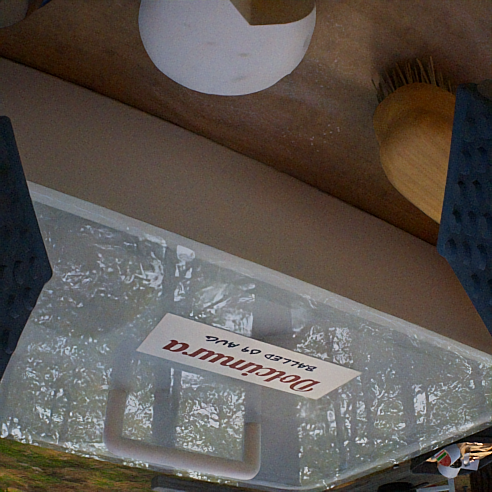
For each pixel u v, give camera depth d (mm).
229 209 252
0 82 215
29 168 204
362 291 275
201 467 349
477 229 63
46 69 234
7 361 62
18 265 66
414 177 218
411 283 301
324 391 335
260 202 265
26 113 215
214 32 177
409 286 299
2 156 61
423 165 213
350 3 206
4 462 3947
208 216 243
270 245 255
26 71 225
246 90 205
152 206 229
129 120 244
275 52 185
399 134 205
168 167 244
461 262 67
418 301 297
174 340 284
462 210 67
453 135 65
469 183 64
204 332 277
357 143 271
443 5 202
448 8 203
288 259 257
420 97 207
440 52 222
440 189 223
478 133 59
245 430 383
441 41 217
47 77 230
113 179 224
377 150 275
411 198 229
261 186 271
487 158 58
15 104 214
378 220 312
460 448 1837
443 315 305
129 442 329
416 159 210
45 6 205
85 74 237
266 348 289
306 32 185
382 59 228
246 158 275
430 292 308
